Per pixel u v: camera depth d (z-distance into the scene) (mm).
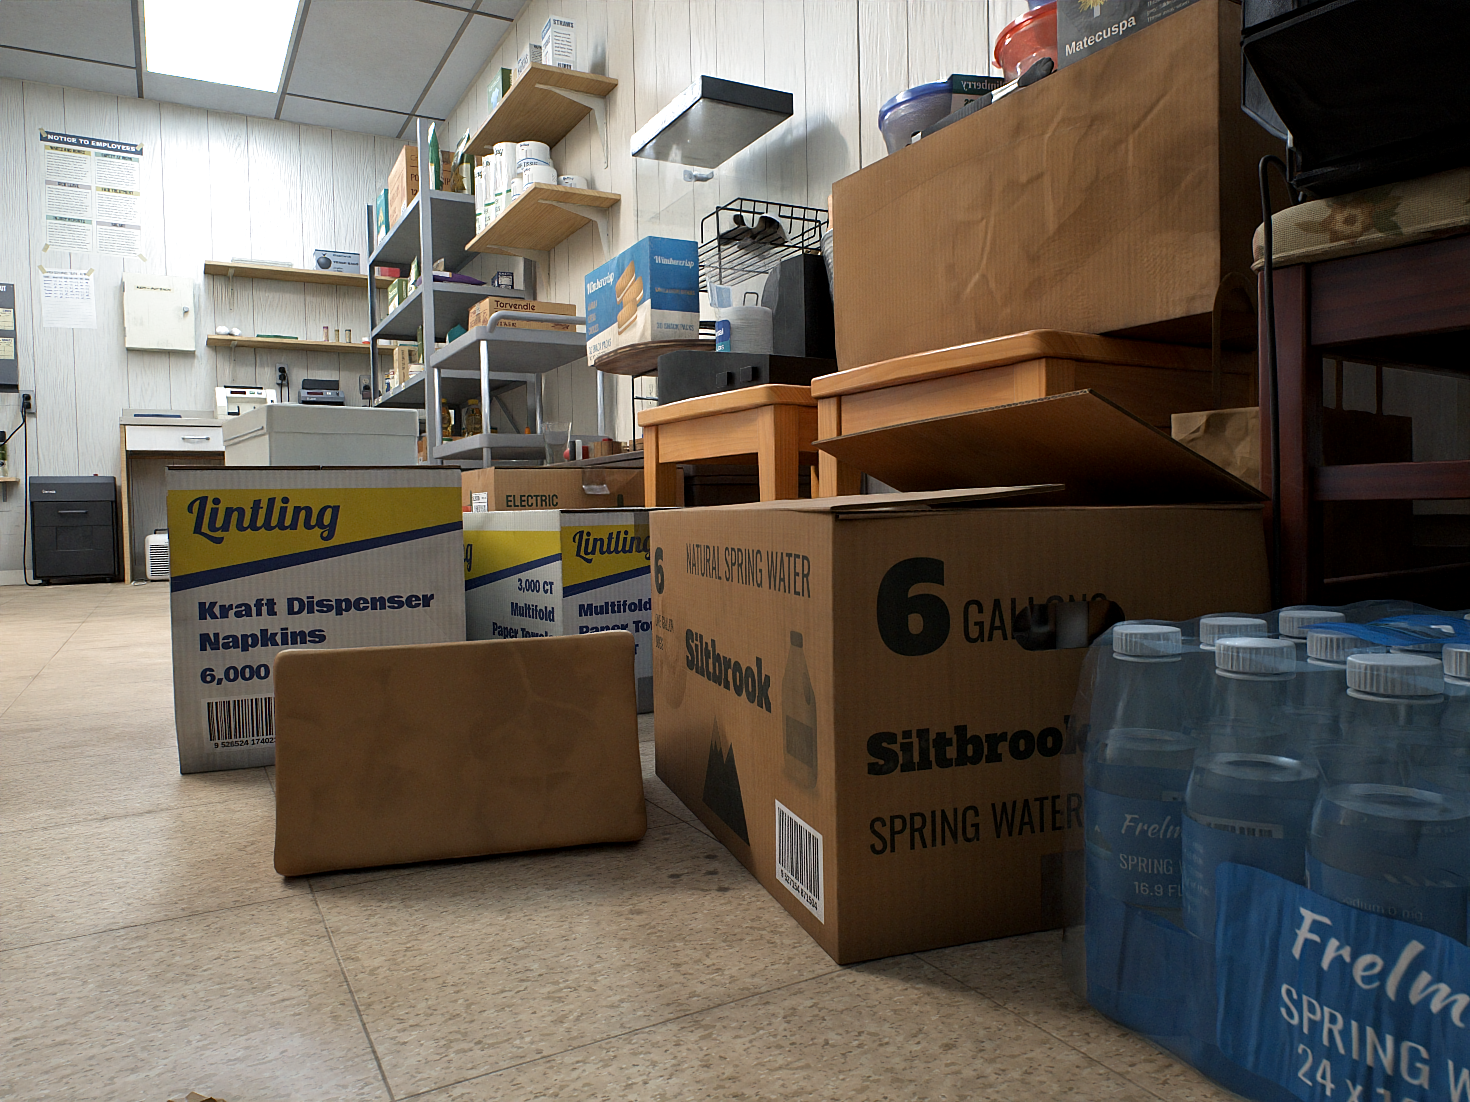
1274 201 1030
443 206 4143
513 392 4463
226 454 1344
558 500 1899
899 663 605
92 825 912
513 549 1398
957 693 617
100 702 1543
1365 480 669
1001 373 1139
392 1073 494
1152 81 1043
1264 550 691
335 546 1138
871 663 599
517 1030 532
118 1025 547
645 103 3166
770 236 2193
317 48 4446
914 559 607
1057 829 641
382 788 782
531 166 3347
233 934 664
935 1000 555
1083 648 644
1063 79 1143
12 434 4593
